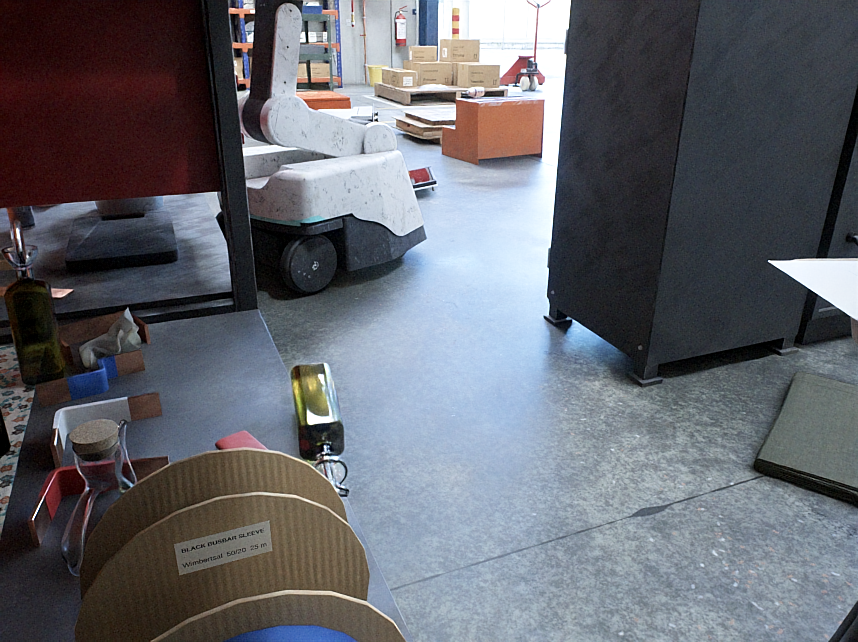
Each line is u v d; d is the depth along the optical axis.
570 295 1.821
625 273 1.592
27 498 0.890
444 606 0.985
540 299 2.093
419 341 1.808
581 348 1.778
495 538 1.116
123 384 1.171
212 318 1.436
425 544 1.102
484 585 1.022
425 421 1.443
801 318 1.799
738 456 1.336
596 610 0.981
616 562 1.069
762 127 1.446
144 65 1.349
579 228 1.738
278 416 1.081
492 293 2.136
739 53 1.352
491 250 2.544
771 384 1.608
